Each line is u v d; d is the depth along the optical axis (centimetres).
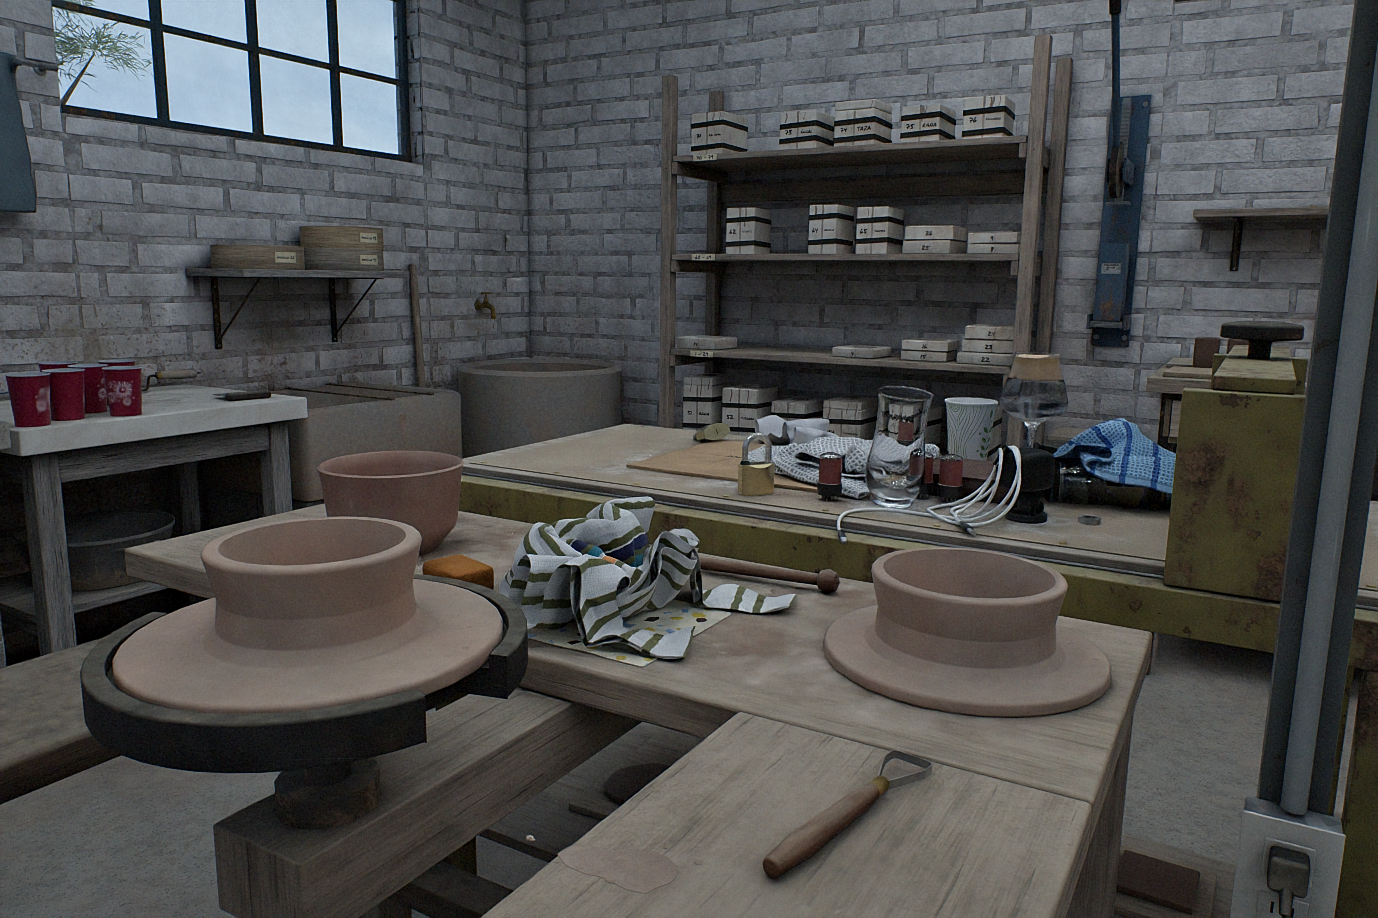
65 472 236.5
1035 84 299.7
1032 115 301.4
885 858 57.2
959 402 149.6
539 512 140.0
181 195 311.6
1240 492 95.4
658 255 424.3
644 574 91.0
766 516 127.1
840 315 385.6
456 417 350.8
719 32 394.5
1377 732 91.7
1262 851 81.8
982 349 325.6
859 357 346.1
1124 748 92.0
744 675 83.3
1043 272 339.8
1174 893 141.6
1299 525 80.0
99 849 191.0
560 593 90.4
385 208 382.9
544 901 52.8
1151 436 335.0
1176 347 327.1
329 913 64.4
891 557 90.7
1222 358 145.4
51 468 232.9
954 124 338.9
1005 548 111.9
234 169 326.4
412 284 395.4
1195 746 239.8
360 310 377.3
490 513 144.8
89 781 216.3
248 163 330.6
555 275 453.6
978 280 357.1
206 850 191.2
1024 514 121.3
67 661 109.7
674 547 95.1
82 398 240.2
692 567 94.5
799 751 70.0
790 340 398.0
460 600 73.2
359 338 378.3
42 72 273.2
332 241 334.8
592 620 89.8
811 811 62.1
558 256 451.0
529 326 464.5
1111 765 72.0
